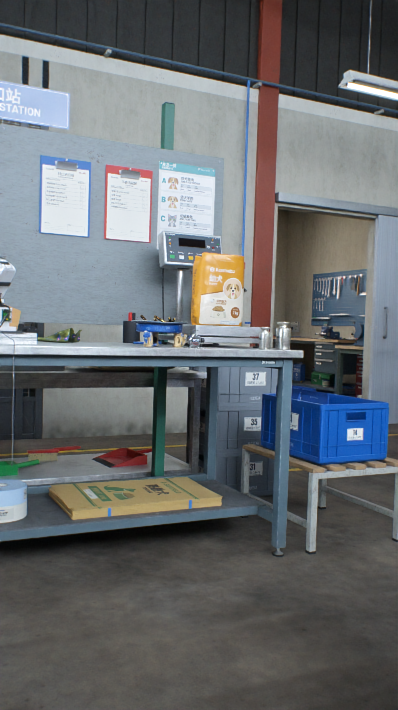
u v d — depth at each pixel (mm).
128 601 2253
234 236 6068
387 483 4172
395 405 6925
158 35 5692
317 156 6407
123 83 5542
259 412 3703
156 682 1744
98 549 2768
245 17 6038
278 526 2737
